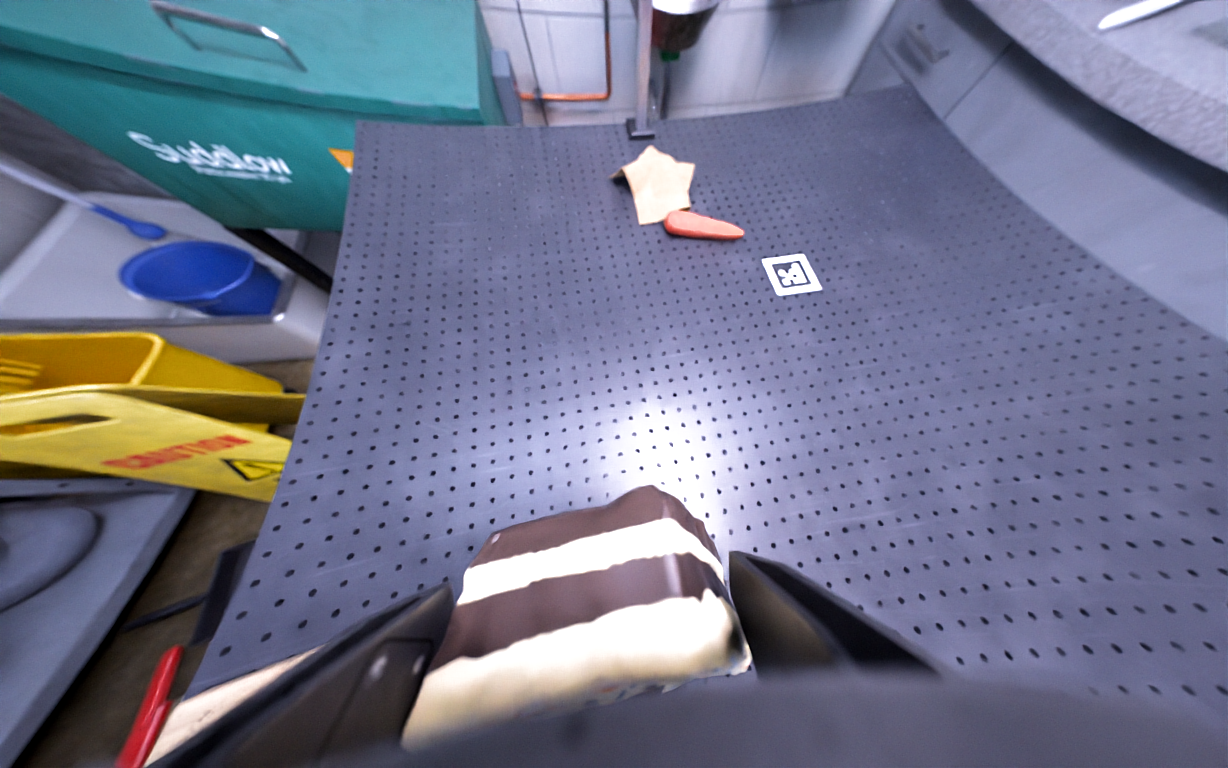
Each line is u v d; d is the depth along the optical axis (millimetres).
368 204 547
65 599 948
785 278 531
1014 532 382
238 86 627
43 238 1214
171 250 1191
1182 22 742
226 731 57
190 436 778
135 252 1338
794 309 504
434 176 587
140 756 888
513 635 69
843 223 592
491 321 466
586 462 398
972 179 645
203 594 1000
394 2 767
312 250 1308
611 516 77
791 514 374
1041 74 827
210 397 804
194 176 751
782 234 575
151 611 1030
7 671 903
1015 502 397
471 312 471
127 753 888
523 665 63
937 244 575
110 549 986
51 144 1203
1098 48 742
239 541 1093
